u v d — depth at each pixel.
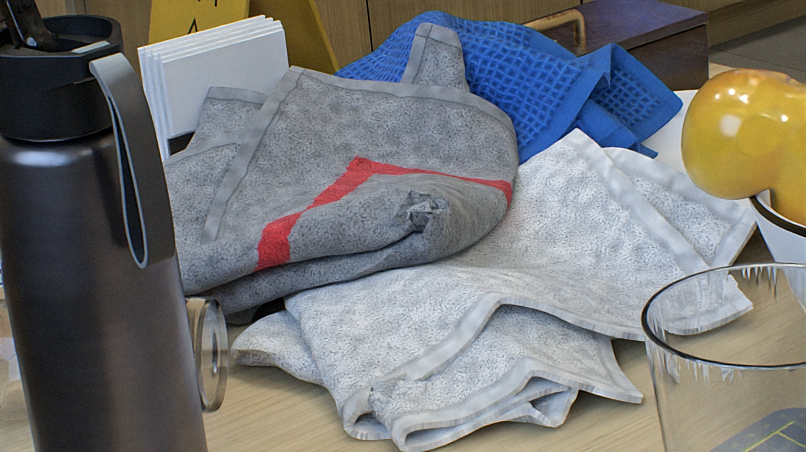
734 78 0.903
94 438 0.823
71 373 0.812
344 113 1.195
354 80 1.214
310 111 1.185
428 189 1.051
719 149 0.893
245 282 1.080
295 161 1.157
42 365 0.816
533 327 1.001
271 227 1.057
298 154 1.160
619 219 1.110
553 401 0.971
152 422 0.827
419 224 1.045
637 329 1.030
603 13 1.402
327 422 0.996
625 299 1.064
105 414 0.818
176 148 1.201
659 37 1.357
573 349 1.002
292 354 1.031
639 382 1.003
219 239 1.075
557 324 1.012
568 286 1.055
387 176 1.150
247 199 1.128
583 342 1.013
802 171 0.892
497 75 1.203
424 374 0.984
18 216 0.795
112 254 0.797
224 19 3.033
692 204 1.108
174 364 0.830
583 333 1.020
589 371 0.989
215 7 3.053
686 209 1.108
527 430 0.967
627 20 1.380
